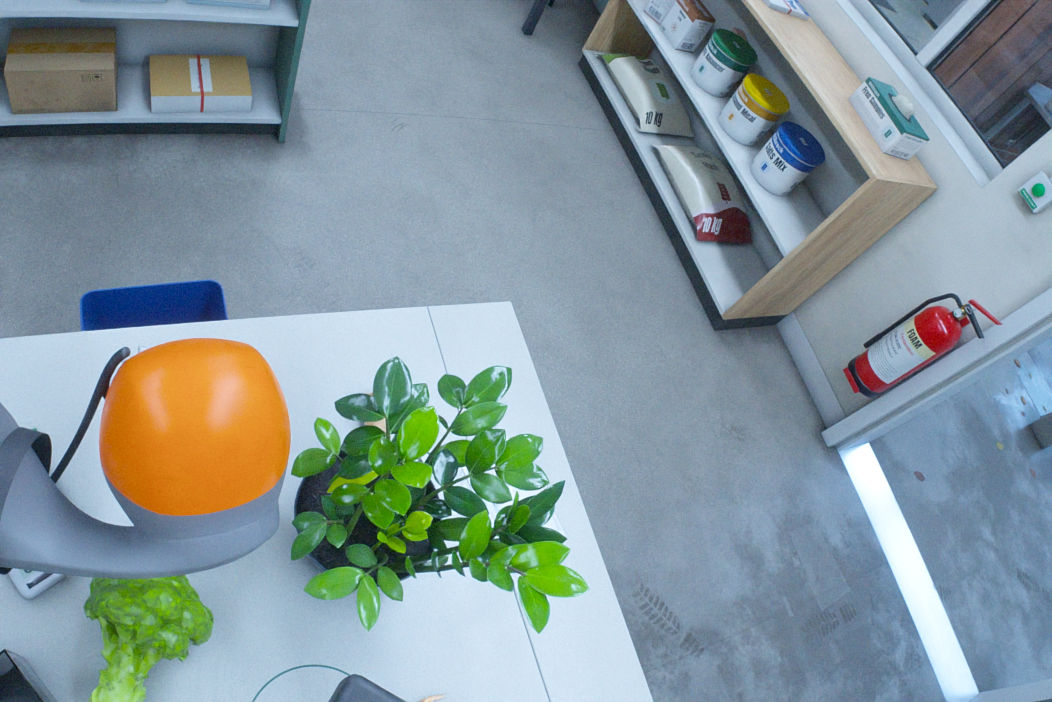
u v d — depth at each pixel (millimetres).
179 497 391
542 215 2388
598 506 1888
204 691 694
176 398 372
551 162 2558
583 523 996
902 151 1892
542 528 620
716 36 2306
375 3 2667
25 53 1567
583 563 963
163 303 1403
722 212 2500
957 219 1906
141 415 367
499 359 1084
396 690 779
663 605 1809
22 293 1524
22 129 1706
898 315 2130
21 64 1545
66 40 1643
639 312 2334
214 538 417
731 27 2593
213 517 411
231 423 390
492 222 2275
